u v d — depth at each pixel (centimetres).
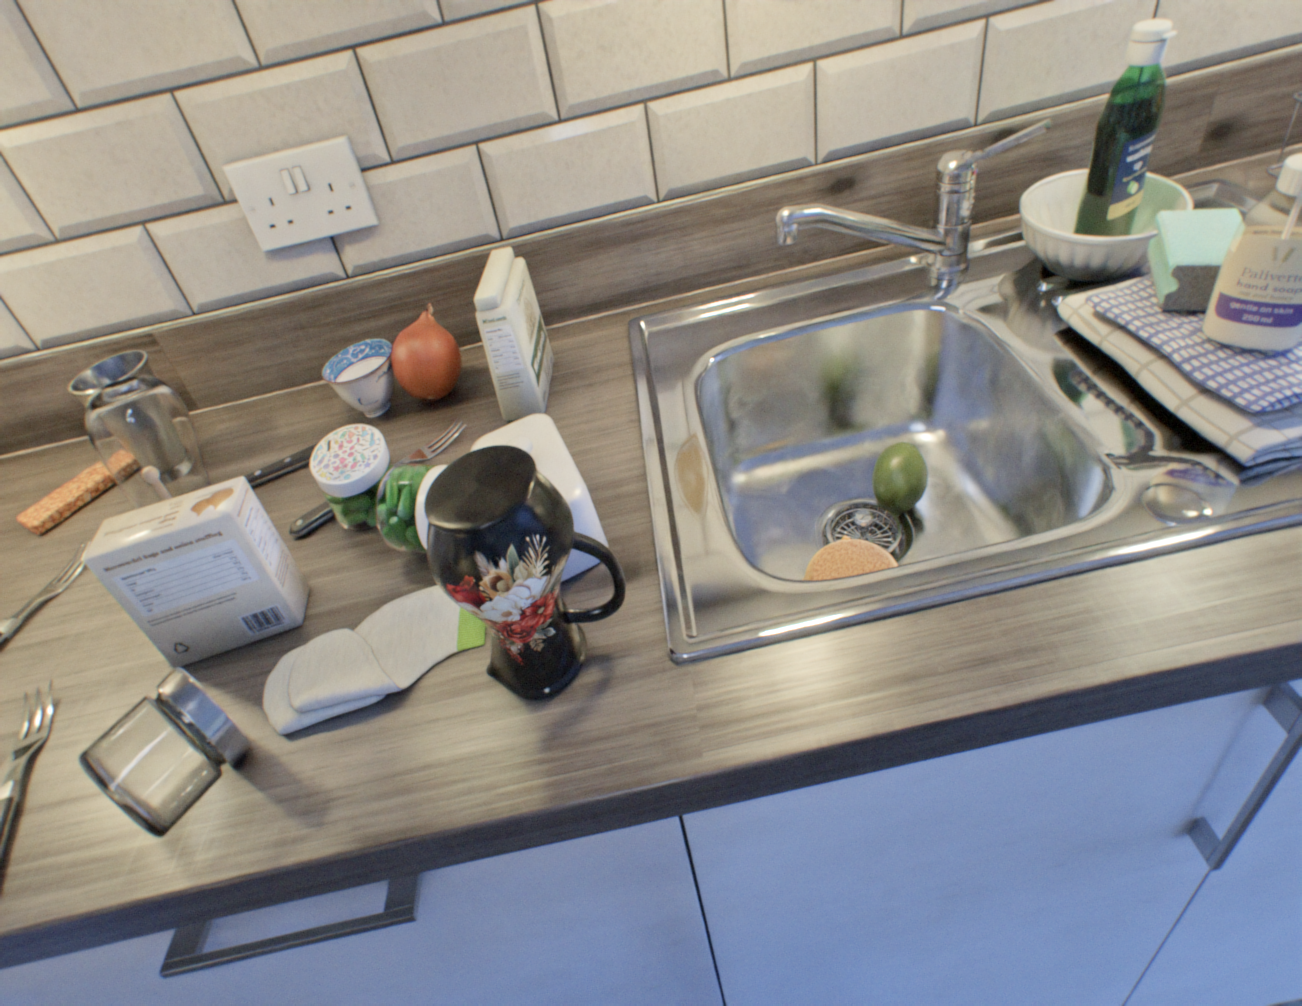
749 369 83.6
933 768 51.9
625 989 68.2
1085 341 71.3
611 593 57.4
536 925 58.8
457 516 42.6
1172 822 61.1
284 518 72.9
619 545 61.2
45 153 75.7
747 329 83.4
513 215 84.4
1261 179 85.7
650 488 64.9
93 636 65.2
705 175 84.3
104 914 46.1
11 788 53.0
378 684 52.9
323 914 53.9
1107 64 82.4
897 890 62.7
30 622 68.3
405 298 87.6
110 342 86.6
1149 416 62.1
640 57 76.6
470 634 56.6
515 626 47.1
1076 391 66.3
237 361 89.7
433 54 74.3
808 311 83.8
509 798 46.3
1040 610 49.1
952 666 47.3
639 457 69.3
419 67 74.9
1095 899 68.6
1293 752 50.2
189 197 79.5
